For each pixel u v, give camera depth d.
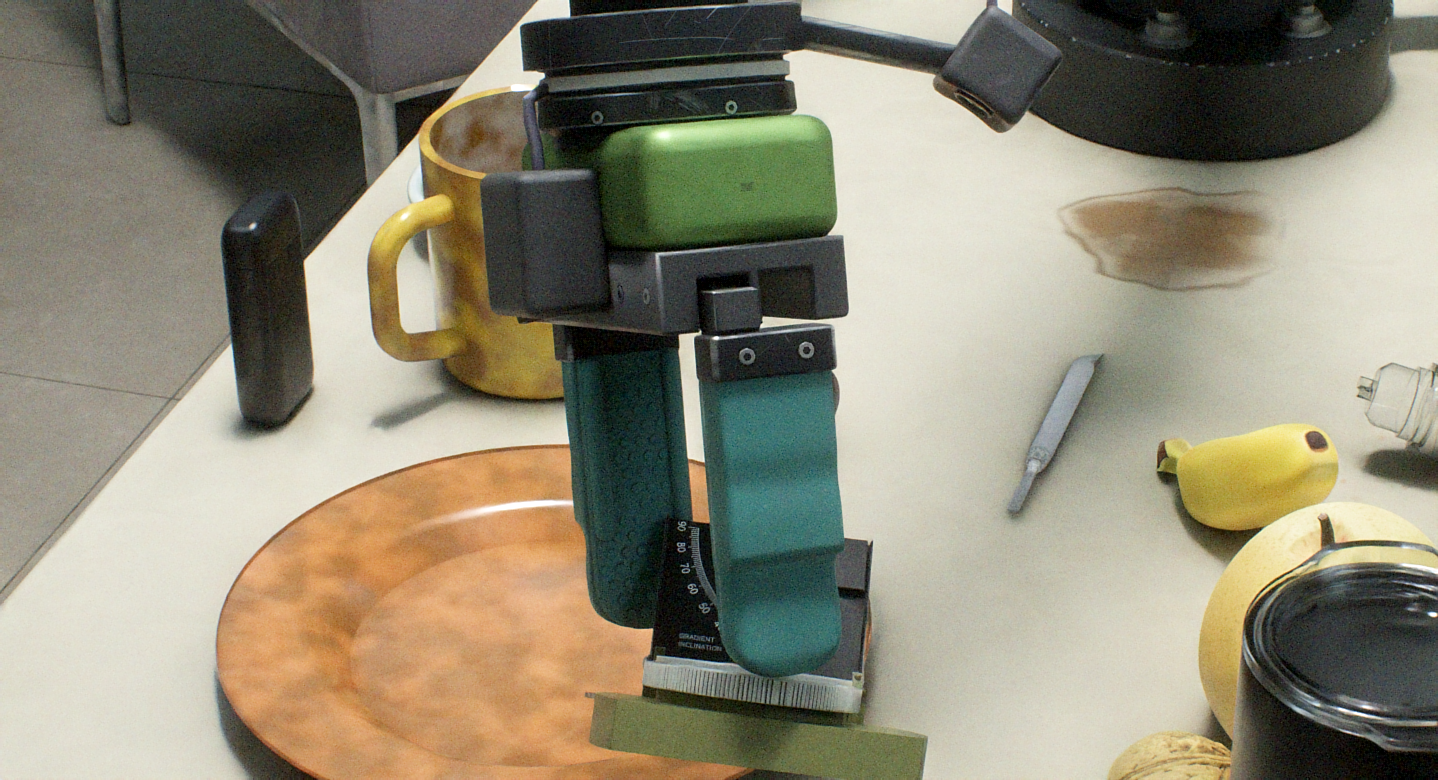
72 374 2.590
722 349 0.703
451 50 2.401
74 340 2.642
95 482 2.440
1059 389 1.132
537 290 0.727
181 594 1.013
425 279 1.206
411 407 1.120
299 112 3.046
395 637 0.984
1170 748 0.886
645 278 0.713
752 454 0.709
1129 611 1.006
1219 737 0.946
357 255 1.224
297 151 2.968
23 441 2.494
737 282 0.721
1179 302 1.191
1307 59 1.283
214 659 0.981
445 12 2.381
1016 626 0.999
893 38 0.762
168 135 3.001
